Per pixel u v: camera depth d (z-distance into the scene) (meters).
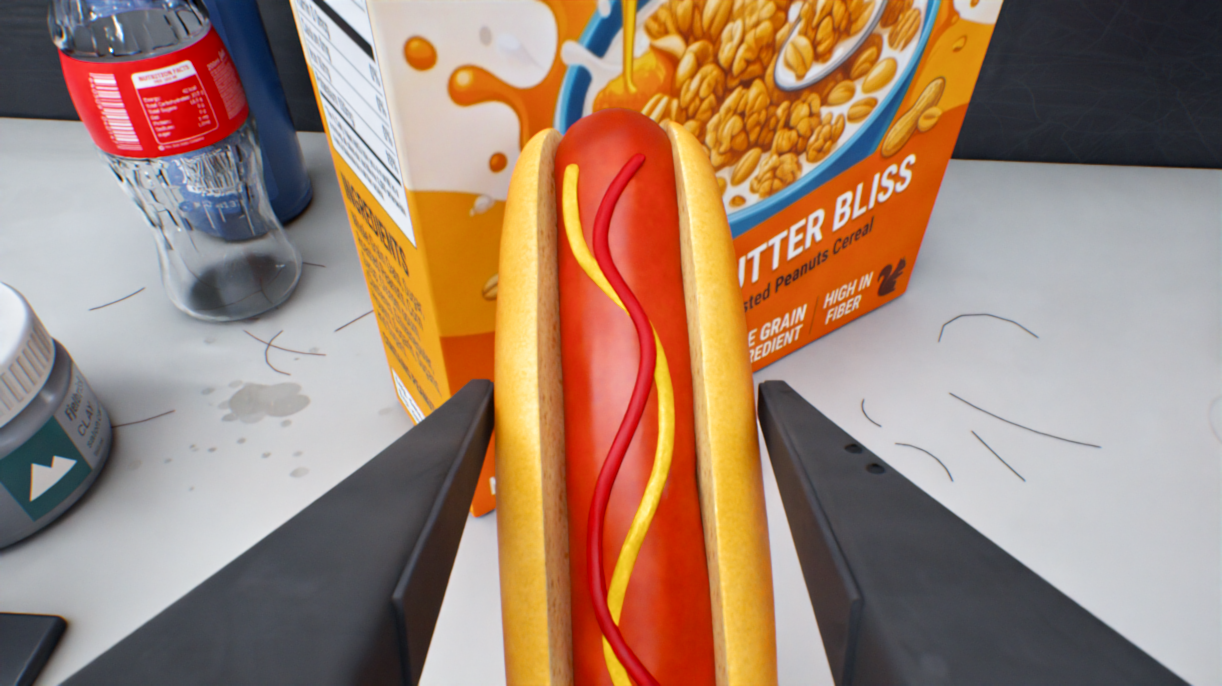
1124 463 0.280
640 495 0.134
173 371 0.307
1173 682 0.078
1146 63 0.386
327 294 0.340
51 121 0.441
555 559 0.137
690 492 0.138
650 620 0.129
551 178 0.158
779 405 0.143
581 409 0.141
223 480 0.271
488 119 0.175
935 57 0.256
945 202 0.395
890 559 0.097
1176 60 0.384
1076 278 0.353
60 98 0.435
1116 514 0.265
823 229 0.277
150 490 0.268
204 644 0.082
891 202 0.292
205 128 0.273
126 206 0.384
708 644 0.133
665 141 0.156
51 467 0.247
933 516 0.106
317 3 0.177
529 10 0.165
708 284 0.145
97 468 0.266
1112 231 0.378
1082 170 0.417
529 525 0.134
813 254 0.283
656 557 0.132
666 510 0.134
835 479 0.116
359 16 0.156
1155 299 0.343
